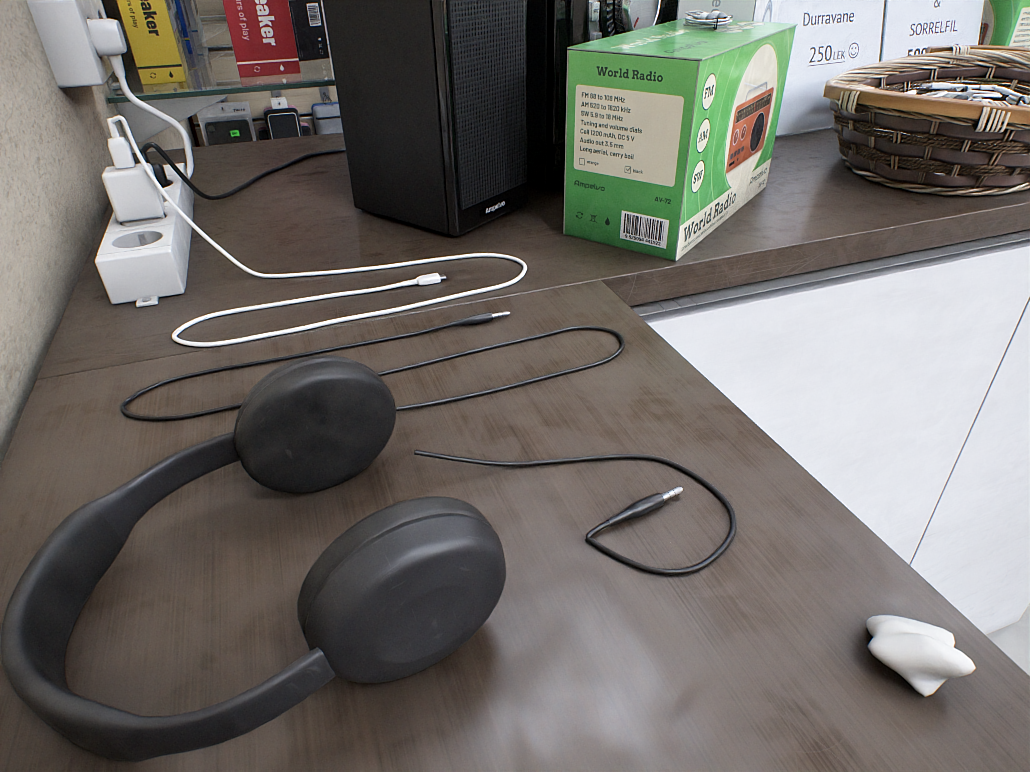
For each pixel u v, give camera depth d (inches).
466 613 10.35
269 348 19.51
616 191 24.18
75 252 25.60
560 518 13.75
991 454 40.18
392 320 20.80
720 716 10.28
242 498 14.37
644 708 10.40
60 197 25.24
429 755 9.85
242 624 11.76
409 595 9.52
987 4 42.02
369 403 13.84
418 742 10.01
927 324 31.59
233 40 39.25
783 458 15.20
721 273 24.78
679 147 22.11
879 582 12.32
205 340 19.94
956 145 27.60
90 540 12.10
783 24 26.95
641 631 11.53
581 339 19.69
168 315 21.27
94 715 8.92
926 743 9.90
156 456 15.56
